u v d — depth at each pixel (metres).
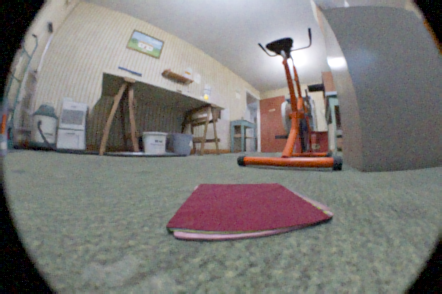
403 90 0.172
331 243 0.067
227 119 3.377
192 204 0.154
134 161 0.654
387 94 0.222
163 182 0.275
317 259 0.056
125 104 1.507
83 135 0.843
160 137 1.346
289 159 0.487
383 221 0.060
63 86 0.714
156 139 1.308
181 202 0.173
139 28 1.459
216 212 0.135
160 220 0.115
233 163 0.777
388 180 0.155
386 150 0.232
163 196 0.188
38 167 0.117
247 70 3.566
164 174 0.369
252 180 0.328
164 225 0.107
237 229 0.101
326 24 0.354
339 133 3.063
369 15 0.186
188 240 0.089
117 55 1.287
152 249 0.069
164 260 0.061
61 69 0.626
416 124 0.145
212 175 0.395
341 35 0.301
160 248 0.072
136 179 0.271
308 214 0.114
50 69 0.474
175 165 0.606
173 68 2.132
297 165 0.462
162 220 0.116
